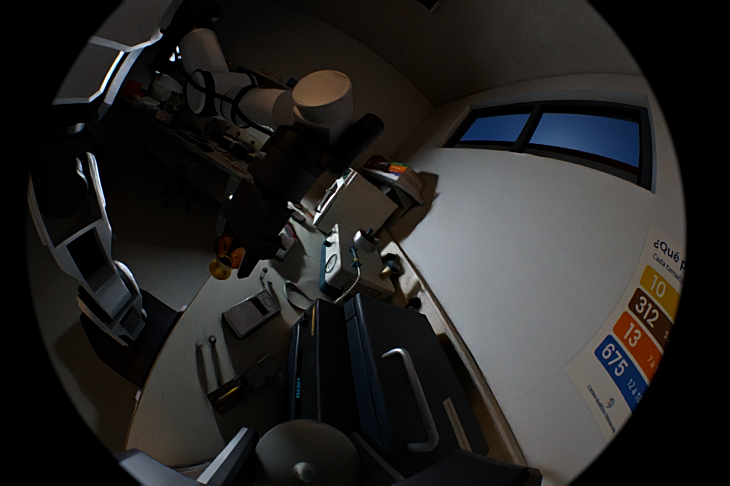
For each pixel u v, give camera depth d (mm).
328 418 87
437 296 450
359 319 209
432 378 157
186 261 751
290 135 131
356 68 1032
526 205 296
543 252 215
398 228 843
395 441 59
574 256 133
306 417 91
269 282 328
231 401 81
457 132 859
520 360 148
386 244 772
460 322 336
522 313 205
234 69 728
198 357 111
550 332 124
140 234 482
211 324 167
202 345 130
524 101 364
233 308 209
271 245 165
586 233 112
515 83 378
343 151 157
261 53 742
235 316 201
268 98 137
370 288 447
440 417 94
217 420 58
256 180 148
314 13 530
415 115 1363
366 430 81
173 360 77
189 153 839
